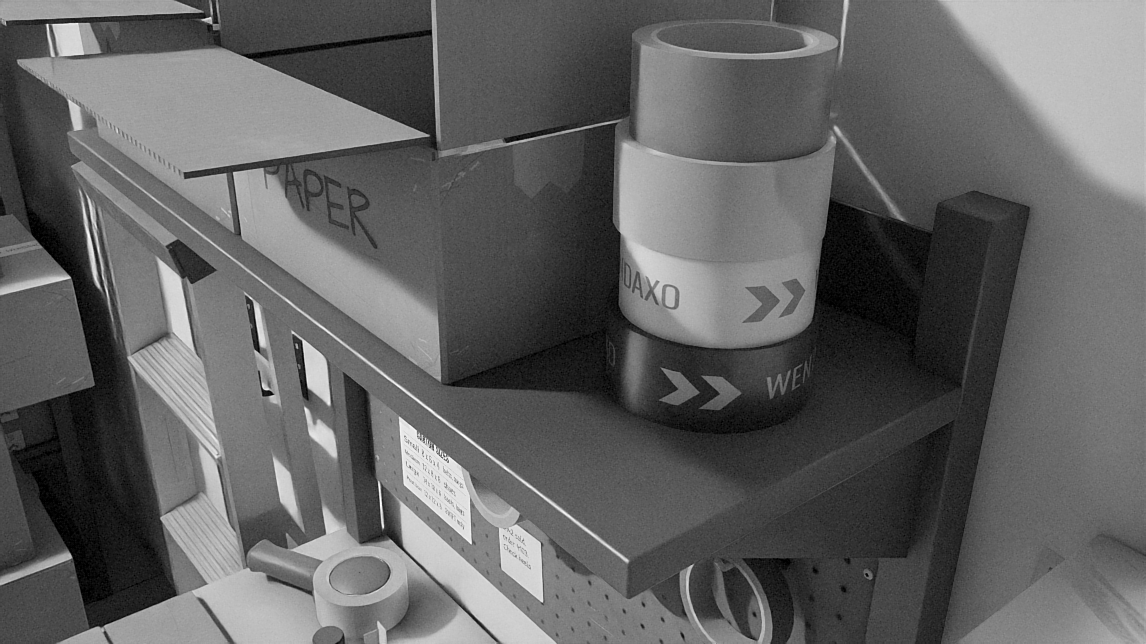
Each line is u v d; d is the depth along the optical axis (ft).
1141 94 1.745
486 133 1.809
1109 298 1.879
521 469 1.710
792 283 1.742
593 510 1.612
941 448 2.042
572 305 2.081
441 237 1.825
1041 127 1.894
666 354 1.776
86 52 3.222
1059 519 2.076
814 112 1.644
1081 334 1.939
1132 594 1.845
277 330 4.654
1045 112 1.881
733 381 1.770
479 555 3.949
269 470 4.751
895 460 2.009
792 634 2.668
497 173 1.854
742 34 1.825
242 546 4.792
